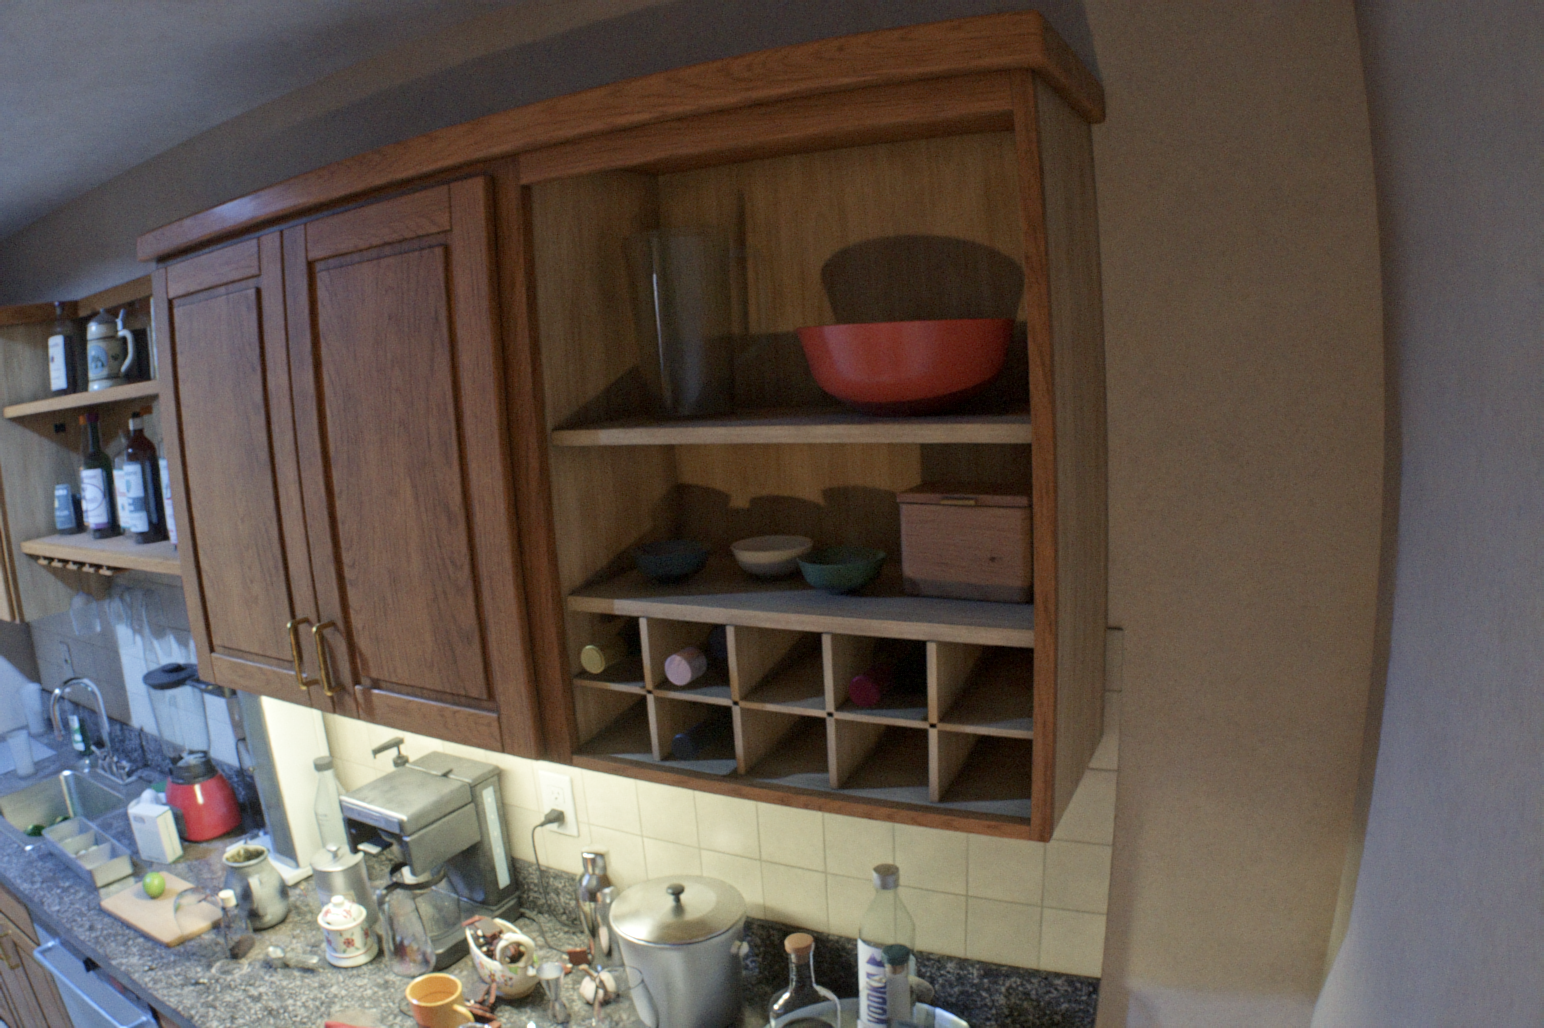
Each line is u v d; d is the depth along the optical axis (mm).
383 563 1322
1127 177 1118
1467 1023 379
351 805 1552
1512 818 374
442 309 1192
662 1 1339
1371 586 1074
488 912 1683
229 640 1549
